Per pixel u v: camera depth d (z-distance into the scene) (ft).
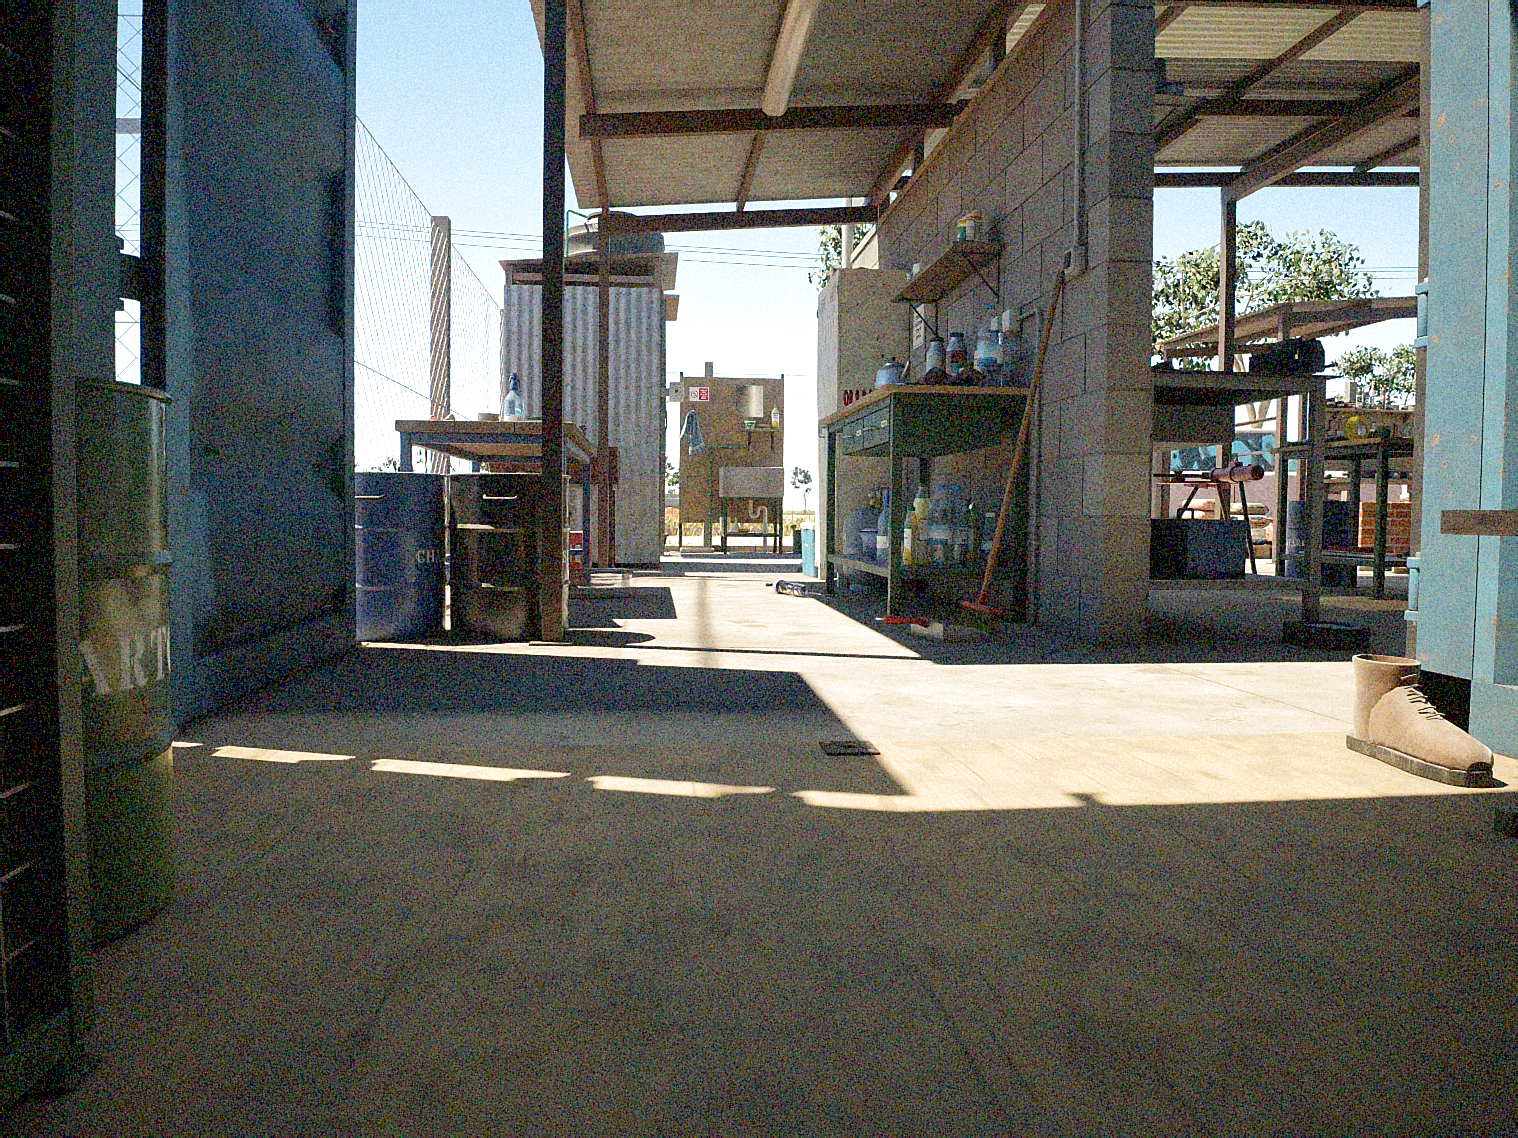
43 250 2.023
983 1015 2.676
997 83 13.677
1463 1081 2.318
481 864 3.801
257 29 6.929
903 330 18.417
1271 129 22.324
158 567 3.231
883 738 6.042
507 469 21.180
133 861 3.105
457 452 16.013
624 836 4.160
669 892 3.547
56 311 2.055
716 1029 2.595
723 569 24.048
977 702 7.229
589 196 19.697
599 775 5.126
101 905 2.982
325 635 8.590
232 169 6.845
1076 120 10.889
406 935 3.145
